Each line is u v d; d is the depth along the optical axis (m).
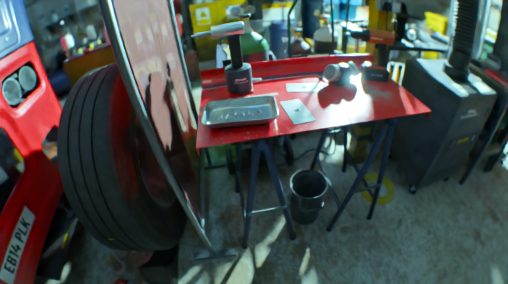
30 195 0.786
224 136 0.714
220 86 0.995
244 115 0.762
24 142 0.810
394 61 3.231
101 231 0.717
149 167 1.392
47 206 0.893
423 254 0.993
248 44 1.035
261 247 1.211
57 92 3.362
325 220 1.301
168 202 1.158
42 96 0.983
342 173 1.573
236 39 0.798
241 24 0.765
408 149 1.283
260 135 0.702
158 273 0.965
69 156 0.640
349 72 0.906
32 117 0.884
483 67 1.011
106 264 1.096
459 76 0.895
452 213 1.140
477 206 1.112
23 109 0.812
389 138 0.815
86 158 0.637
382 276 0.963
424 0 3.278
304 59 1.042
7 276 0.460
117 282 1.012
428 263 0.941
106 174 0.644
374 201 1.120
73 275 1.022
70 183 0.636
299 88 0.914
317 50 1.618
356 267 1.038
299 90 0.901
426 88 1.025
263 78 1.018
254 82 0.941
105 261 1.109
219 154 1.849
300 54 1.574
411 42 1.310
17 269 0.539
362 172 0.927
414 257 0.996
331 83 0.938
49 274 0.739
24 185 0.765
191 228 1.338
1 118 0.647
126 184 0.693
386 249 1.081
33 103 0.897
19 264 0.564
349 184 1.489
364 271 1.010
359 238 1.171
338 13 3.026
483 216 1.035
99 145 0.642
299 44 1.572
